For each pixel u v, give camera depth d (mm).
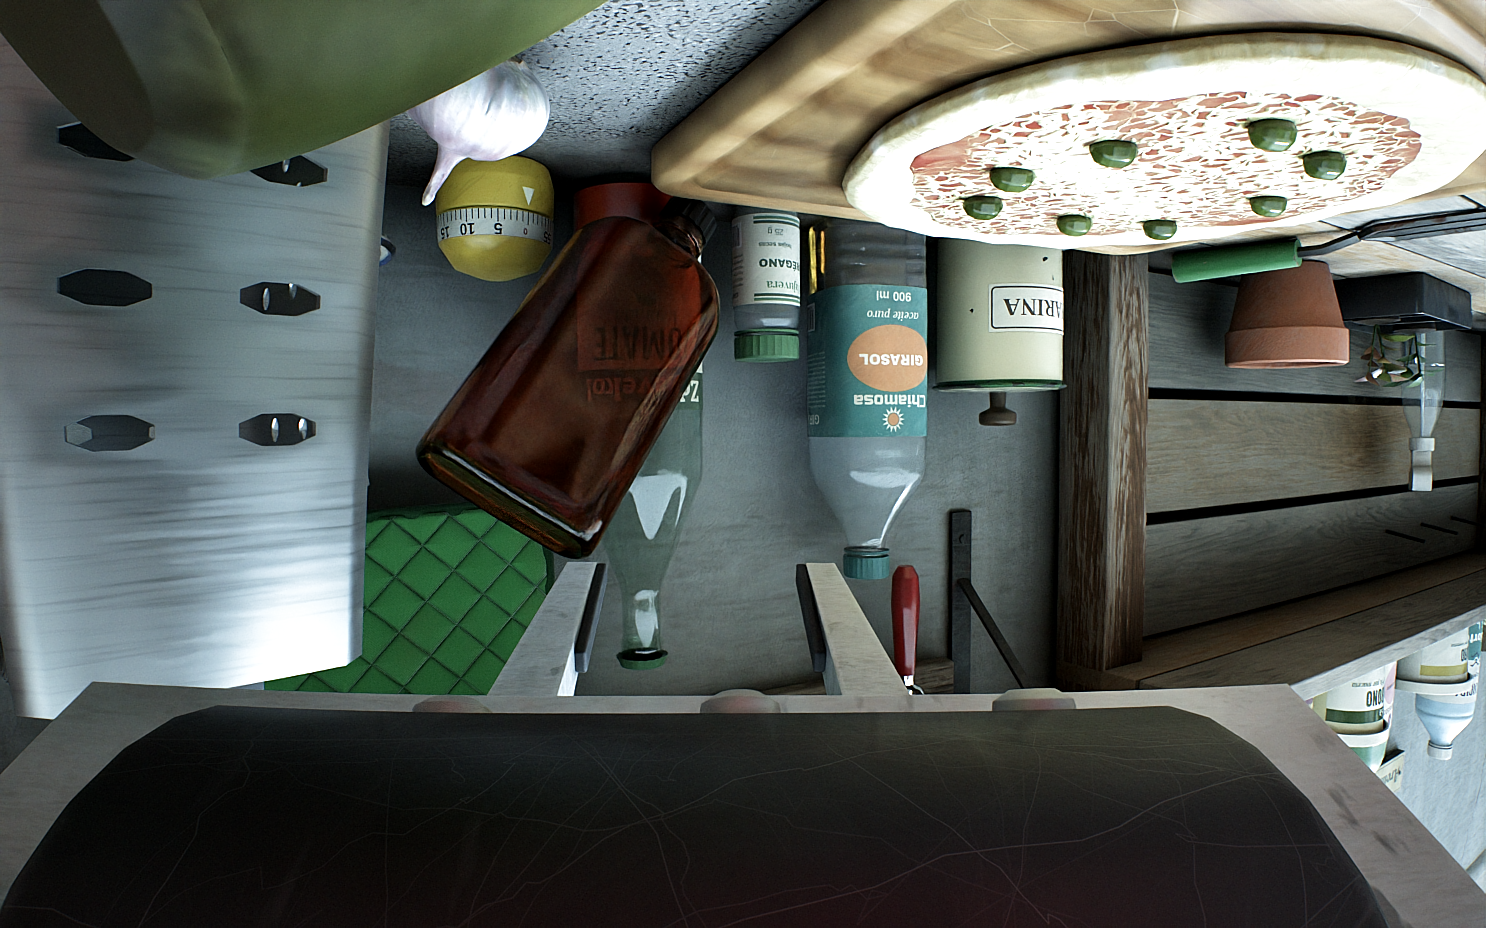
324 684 456
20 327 108
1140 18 248
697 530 623
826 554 682
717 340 624
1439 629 864
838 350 581
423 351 523
